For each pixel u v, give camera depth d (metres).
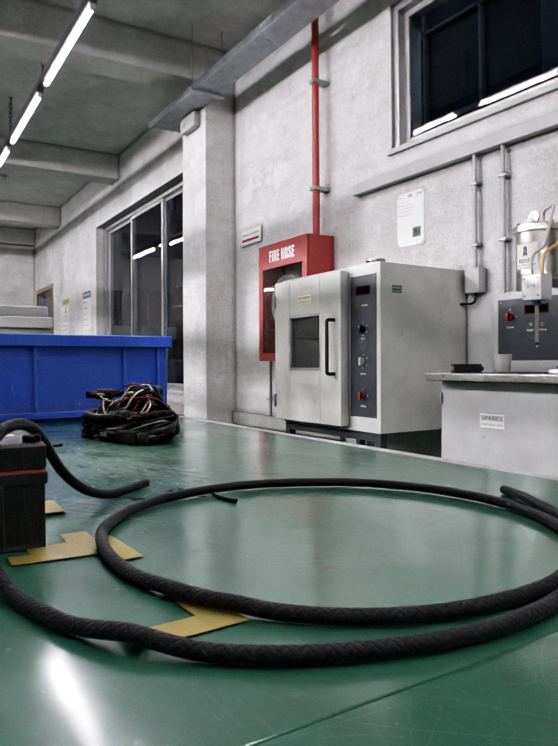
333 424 3.097
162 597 0.214
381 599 0.211
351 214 3.969
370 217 3.816
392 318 2.918
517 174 2.928
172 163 6.371
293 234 4.525
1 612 0.199
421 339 3.016
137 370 0.938
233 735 0.133
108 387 0.915
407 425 2.973
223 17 4.672
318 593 0.217
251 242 5.002
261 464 0.500
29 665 0.164
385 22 3.675
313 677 0.158
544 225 2.588
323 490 0.396
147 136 6.962
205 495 0.382
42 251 11.521
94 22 4.621
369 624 0.187
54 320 10.747
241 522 0.316
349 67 3.965
